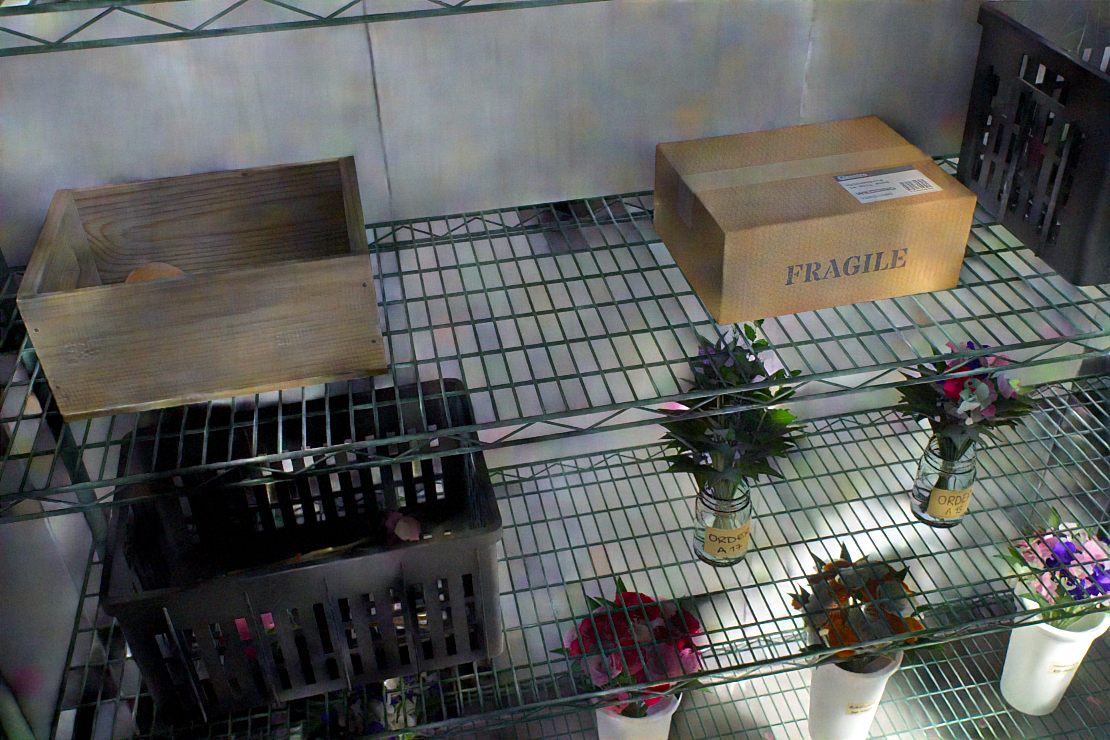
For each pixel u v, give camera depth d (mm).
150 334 1033
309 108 1323
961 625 1407
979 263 1683
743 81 1420
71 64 1237
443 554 1238
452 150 1394
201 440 1438
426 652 1391
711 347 1338
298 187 1224
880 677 1694
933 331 1747
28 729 1183
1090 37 1367
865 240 1156
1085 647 1793
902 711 2091
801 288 1173
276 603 1233
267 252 1263
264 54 1274
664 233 1316
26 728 1179
